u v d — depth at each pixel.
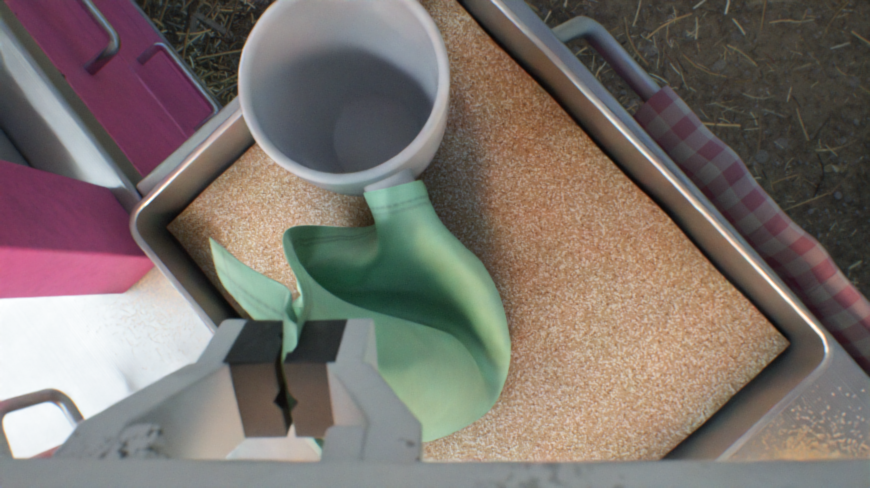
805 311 0.265
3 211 0.234
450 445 0.303
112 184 0.345
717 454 0.268
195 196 0.330
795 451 0.303
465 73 0.316
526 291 0.305
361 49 0.272
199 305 0.291
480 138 0.313
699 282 0.299
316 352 0.100
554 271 0.304
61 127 0.349
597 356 0.300
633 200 0.303
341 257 0.254
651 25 1.236
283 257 0.318
